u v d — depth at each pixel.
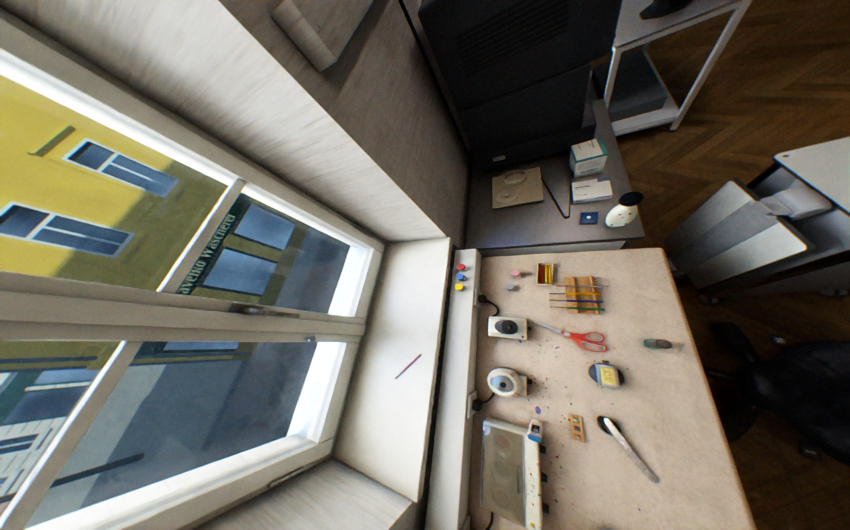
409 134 0.761
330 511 0.571
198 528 0.490
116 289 0.405
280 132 0.525
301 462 0.675
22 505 0.328
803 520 0.835
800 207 0.609
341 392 0.819
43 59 0.359
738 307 1.140
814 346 0.699
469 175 1.395
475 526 0.661
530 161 1.190
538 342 0.795
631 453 0.585
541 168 1.139
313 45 0.404
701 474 0.529
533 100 0.880
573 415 0.669
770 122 1.426
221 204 0.557
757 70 1.596
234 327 0.541
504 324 0.772
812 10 1.609
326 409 0.768
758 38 1.693
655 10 1.199
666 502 0.534
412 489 0.644
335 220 0.847
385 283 1.040
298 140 0.543
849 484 0.826
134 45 0.378
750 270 0.772
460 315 0.864
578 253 0.865
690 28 2.001
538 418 0.704
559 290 0.838
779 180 0.705
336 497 0.617
